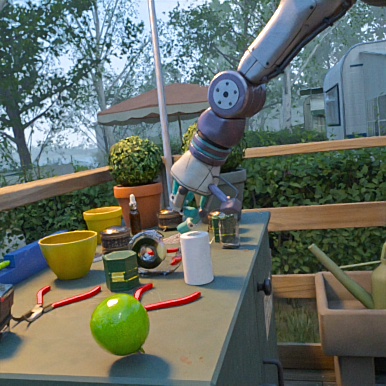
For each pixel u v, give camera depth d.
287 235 3.577
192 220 0.709
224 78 0.583
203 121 0.617
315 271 3.245
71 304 0.641
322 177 3.363
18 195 0.841
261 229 1.001
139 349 0.462
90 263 0.773
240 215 1.133
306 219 1.662
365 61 6.103
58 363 0.466
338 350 1.308
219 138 0.609
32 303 0.663
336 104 6.841
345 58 6.301
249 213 1.214
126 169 1.108
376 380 1.630
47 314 0.611
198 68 23.596
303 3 0.511
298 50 0.541
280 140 12.127
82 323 0.567
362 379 1.334
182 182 0.641
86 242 0.748
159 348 0.477
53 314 0.609
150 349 0.476
